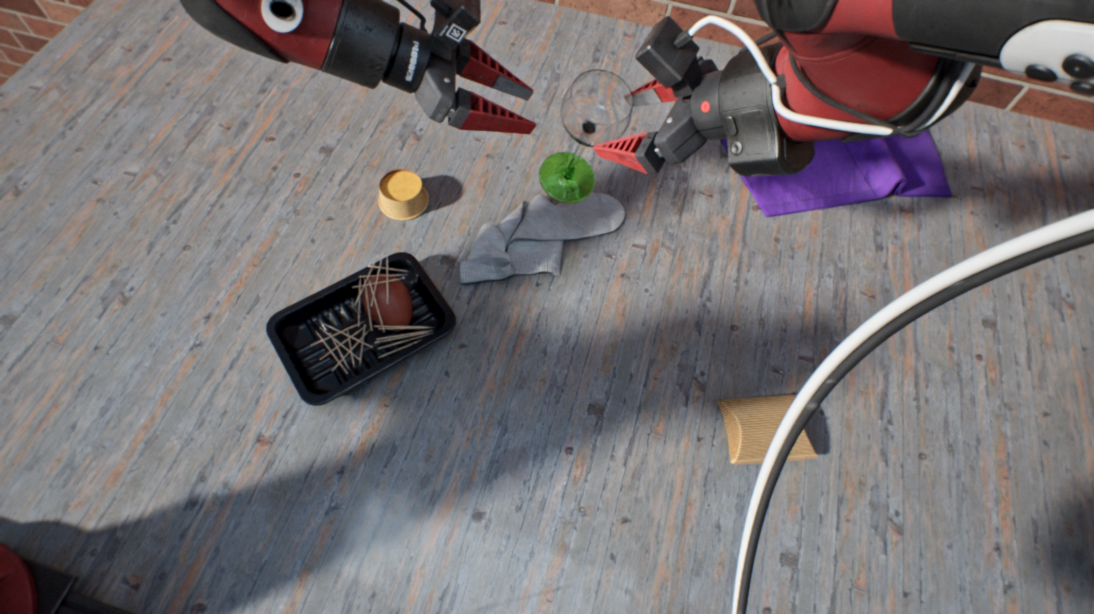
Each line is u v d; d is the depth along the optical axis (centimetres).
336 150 96.4
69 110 97.6
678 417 77.5
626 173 97.3
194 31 108.5
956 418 79.5
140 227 87.3
